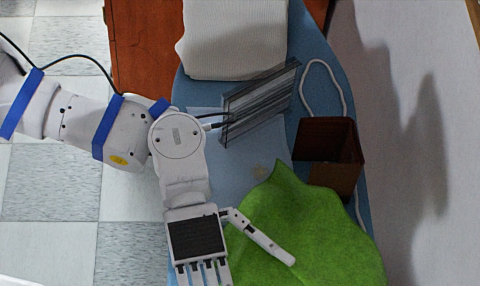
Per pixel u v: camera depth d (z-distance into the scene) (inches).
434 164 40.76
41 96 41.20
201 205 40.93
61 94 41.68
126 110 41.60
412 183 44.87
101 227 85.21
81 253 83.55
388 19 49.92
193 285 39.73
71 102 41.48
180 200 40.60
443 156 39.27
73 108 41.36
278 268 43.79
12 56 42.17
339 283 42.97
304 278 42.88
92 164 89.68
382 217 51.90
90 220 85.71
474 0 29.03
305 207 45.66
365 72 56.75
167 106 41.54
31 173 89.19
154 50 73.53
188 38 52.35
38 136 42.50
